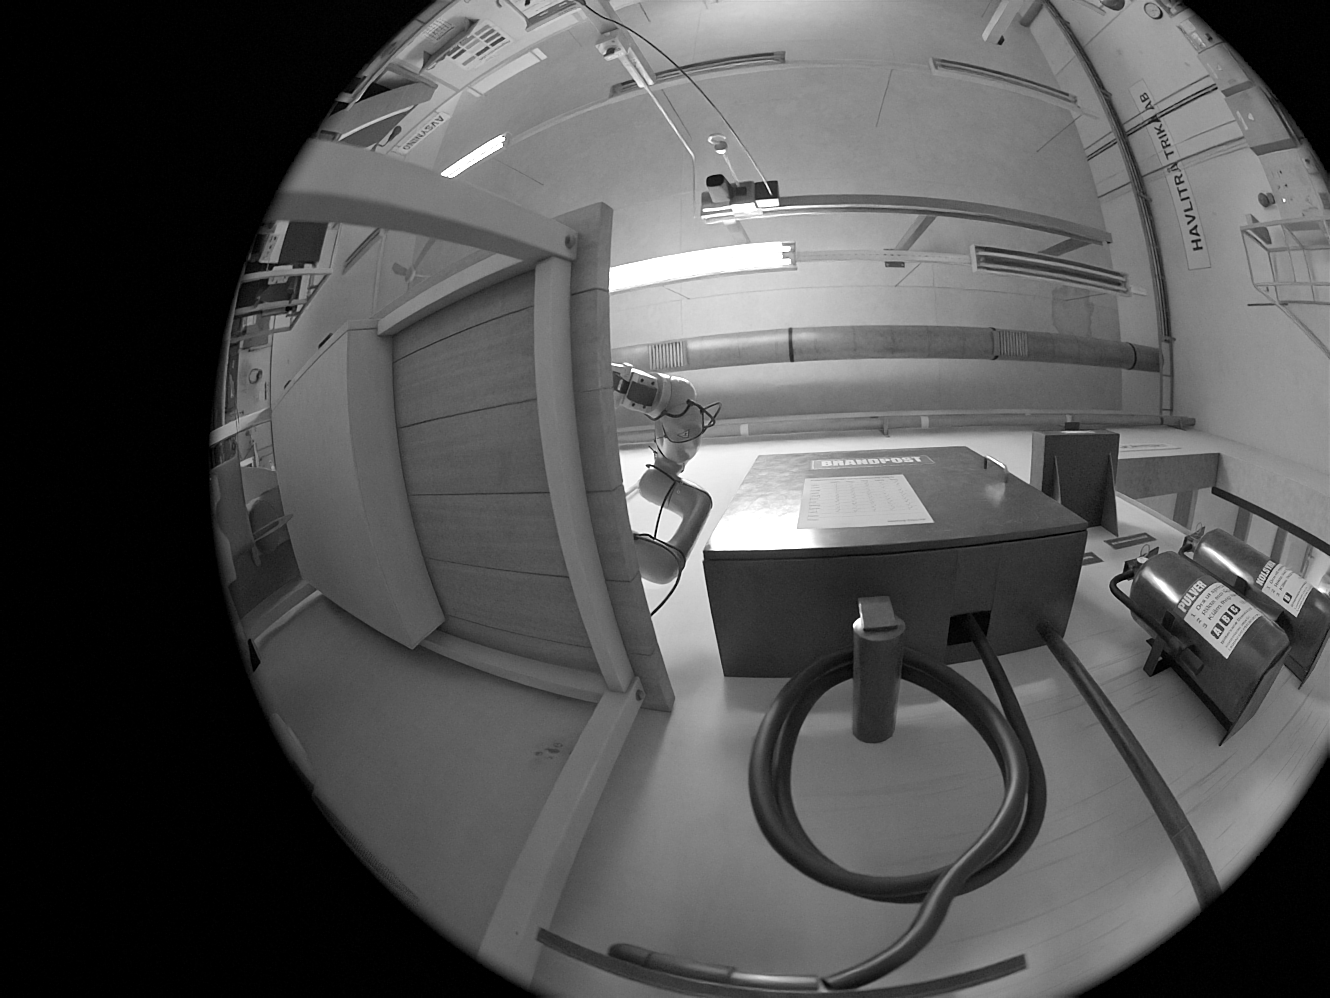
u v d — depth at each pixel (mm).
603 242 408
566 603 501
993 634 620
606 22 702
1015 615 612
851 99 3391
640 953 81
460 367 428
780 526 675
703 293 3982
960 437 2668
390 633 412
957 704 429
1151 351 3189
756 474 1009
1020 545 583
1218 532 571
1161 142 1914
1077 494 1070
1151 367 3237
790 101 3413
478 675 538
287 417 321
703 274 2702
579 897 185
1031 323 3969
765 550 591
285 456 345
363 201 84
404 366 425
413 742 302
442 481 467
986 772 393
